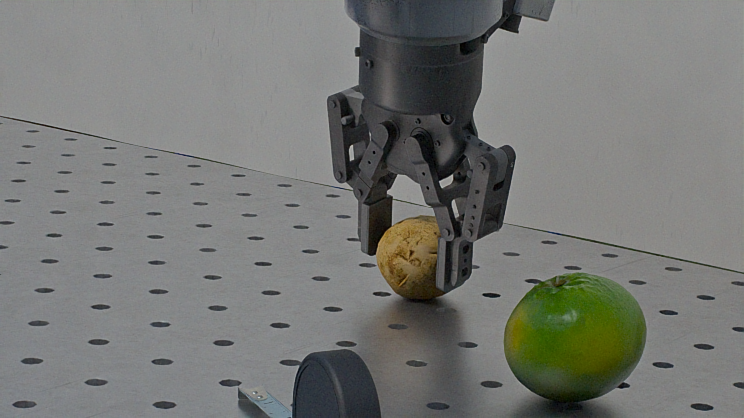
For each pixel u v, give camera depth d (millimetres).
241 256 1215
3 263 1172
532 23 1303
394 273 1110
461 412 921
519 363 924
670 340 1063
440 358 1009
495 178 1043
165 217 1318
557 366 908
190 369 972
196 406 913
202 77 1525
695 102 1233
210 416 899
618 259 1250
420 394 946
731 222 1229
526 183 1329
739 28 1203
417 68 1024
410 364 1004
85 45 1611
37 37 1651
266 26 1465
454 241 1081
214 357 994
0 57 1685
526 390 960
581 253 1263
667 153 1253
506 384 969
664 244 1266
